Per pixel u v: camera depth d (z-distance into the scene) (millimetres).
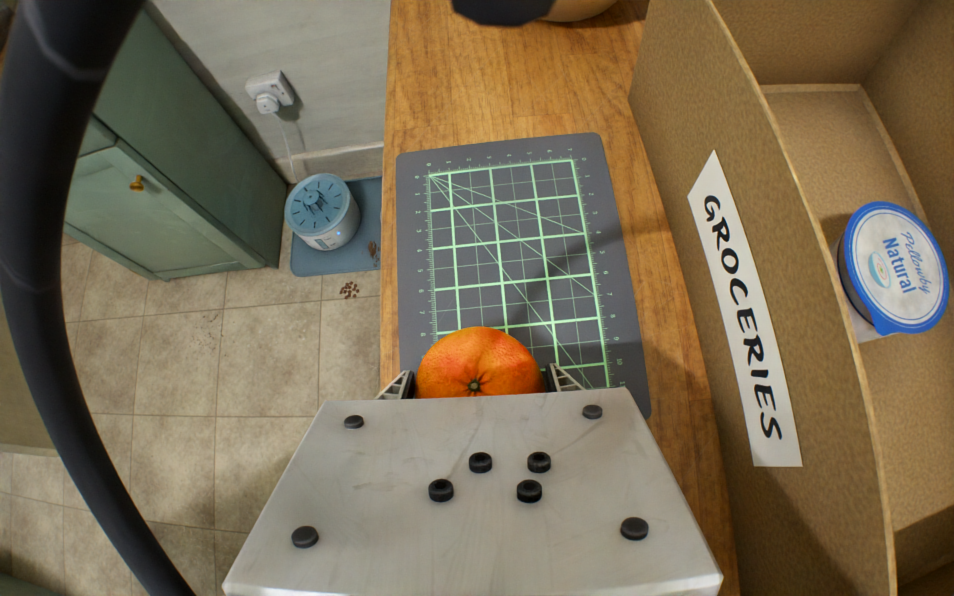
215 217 1030
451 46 343
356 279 1297
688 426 243
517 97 321
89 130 660
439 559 94
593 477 115
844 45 250
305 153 1305
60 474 1230
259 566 93
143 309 1363
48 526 1180
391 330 281
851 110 284
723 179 196
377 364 1219
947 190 224
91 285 1425
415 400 160
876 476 112
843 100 287
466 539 99
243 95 1058
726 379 223
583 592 83
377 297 1274
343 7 850
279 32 891
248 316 1306
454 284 281
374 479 122
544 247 281
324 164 1343
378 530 103
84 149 703
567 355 261
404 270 288
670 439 242
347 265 1310
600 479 114
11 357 1277
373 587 88
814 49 256
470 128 317
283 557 95
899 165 264
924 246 184
